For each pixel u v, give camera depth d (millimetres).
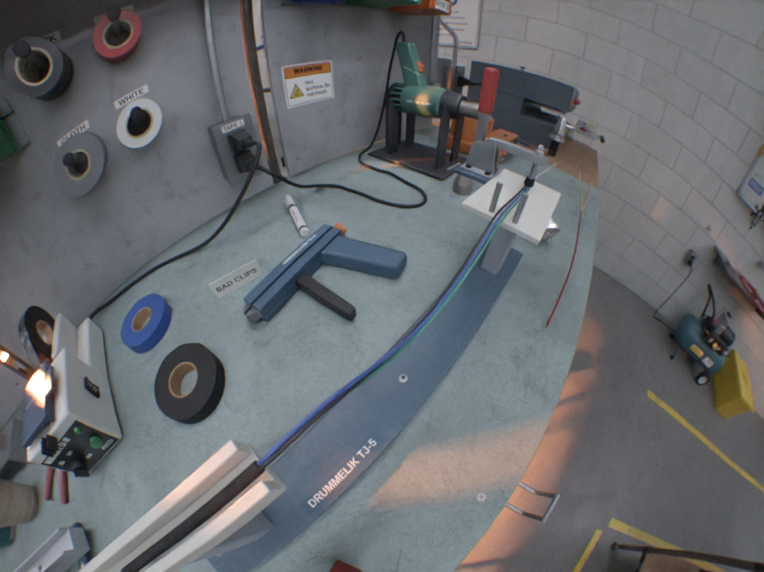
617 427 848
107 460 127
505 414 206
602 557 391
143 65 155
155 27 123
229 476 80
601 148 1125
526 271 329
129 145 187
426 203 437
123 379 202
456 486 167
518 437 190
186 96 249
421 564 121
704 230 746
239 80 301
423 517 150
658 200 982
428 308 276
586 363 1115
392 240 367
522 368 236
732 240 547
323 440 185
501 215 203
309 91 416
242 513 61
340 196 452
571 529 567
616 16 432
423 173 522
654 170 906
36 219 110
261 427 196
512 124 764
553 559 484
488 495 159
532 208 221
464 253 350
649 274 1272
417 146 618
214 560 94
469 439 193
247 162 332
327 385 228
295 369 237
